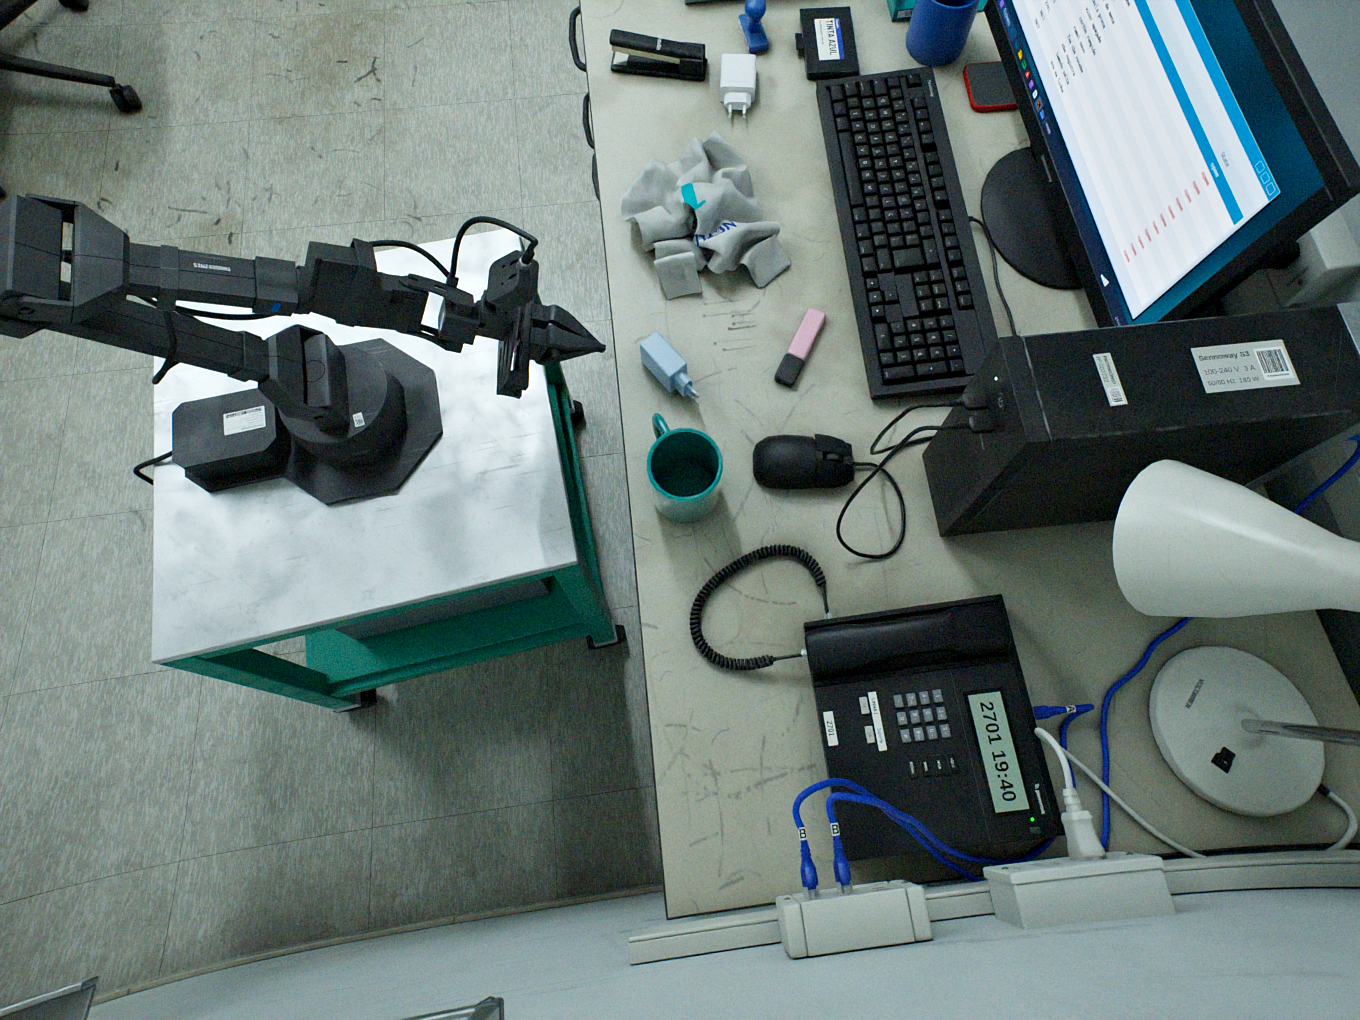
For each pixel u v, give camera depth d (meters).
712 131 1.227
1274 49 0.764
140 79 2.193
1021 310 1.121
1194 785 0.900
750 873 0.882
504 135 2.141
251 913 1.524
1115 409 0.756
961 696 0.898
